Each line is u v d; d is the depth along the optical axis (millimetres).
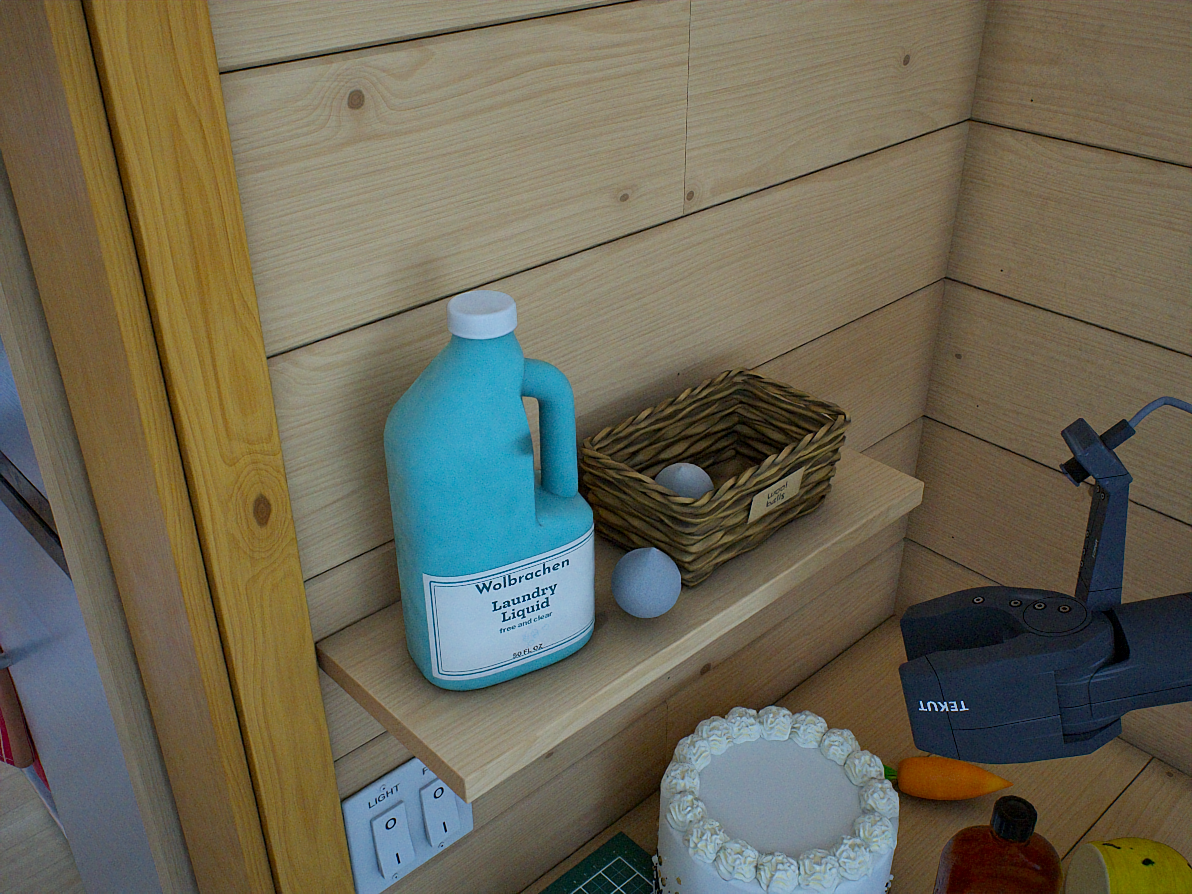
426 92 696
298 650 772
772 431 961
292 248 673
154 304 616
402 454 674
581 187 812
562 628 760
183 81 580
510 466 679
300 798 825
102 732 1240
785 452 849
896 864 1114
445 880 1005
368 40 658
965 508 1305
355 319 722
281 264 672
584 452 853
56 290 677
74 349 692
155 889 1337
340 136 668
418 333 760
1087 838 1140
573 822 1113
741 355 1018
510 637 739
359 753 872
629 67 802
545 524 714
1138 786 1197
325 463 747
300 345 704
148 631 797
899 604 1432
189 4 568
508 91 738
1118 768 1218
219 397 660
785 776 1046
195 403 651
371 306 727
